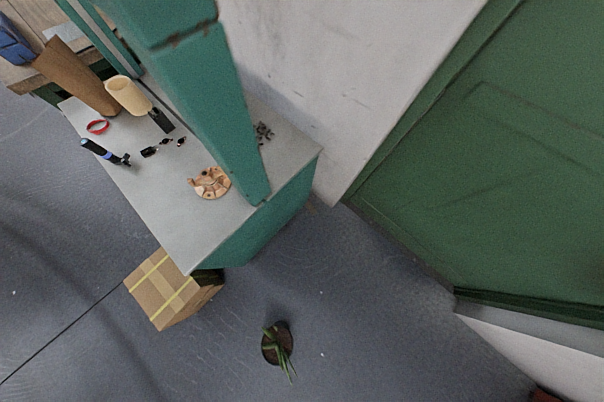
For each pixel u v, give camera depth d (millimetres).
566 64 353
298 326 1083
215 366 1005
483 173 592
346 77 543
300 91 728
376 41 425
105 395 953
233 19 717
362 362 1022
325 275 1194
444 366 1021
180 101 207
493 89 441
